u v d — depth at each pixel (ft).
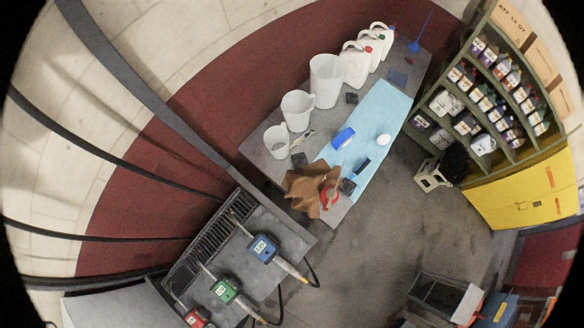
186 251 2.626
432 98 4.611
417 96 5.627
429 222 5.112
